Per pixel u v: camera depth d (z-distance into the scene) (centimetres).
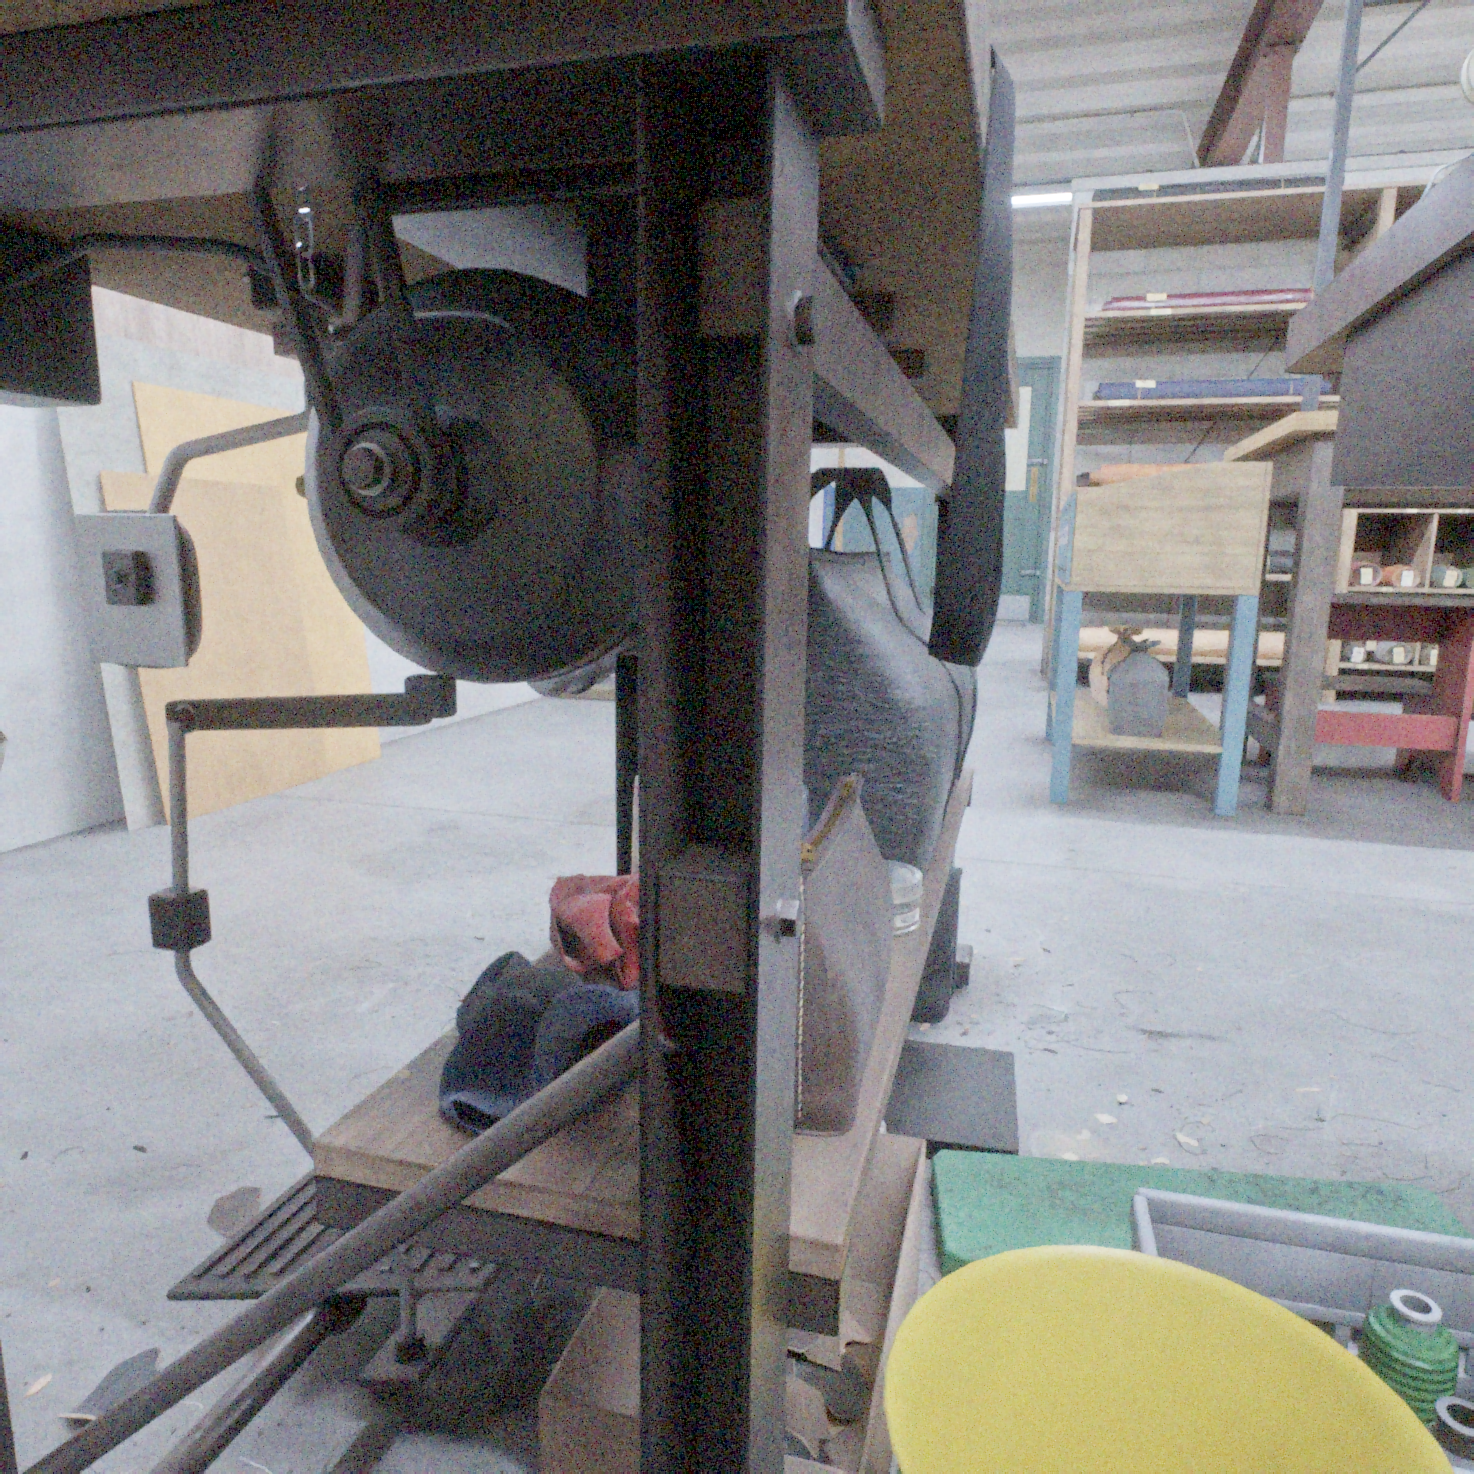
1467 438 51.2
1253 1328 48.9
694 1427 42.4
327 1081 109.7
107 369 200.2
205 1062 113.3
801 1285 40.5
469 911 161.4
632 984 63.0
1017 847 201.5
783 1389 40.9
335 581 49.8
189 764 213.1
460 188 45.3
